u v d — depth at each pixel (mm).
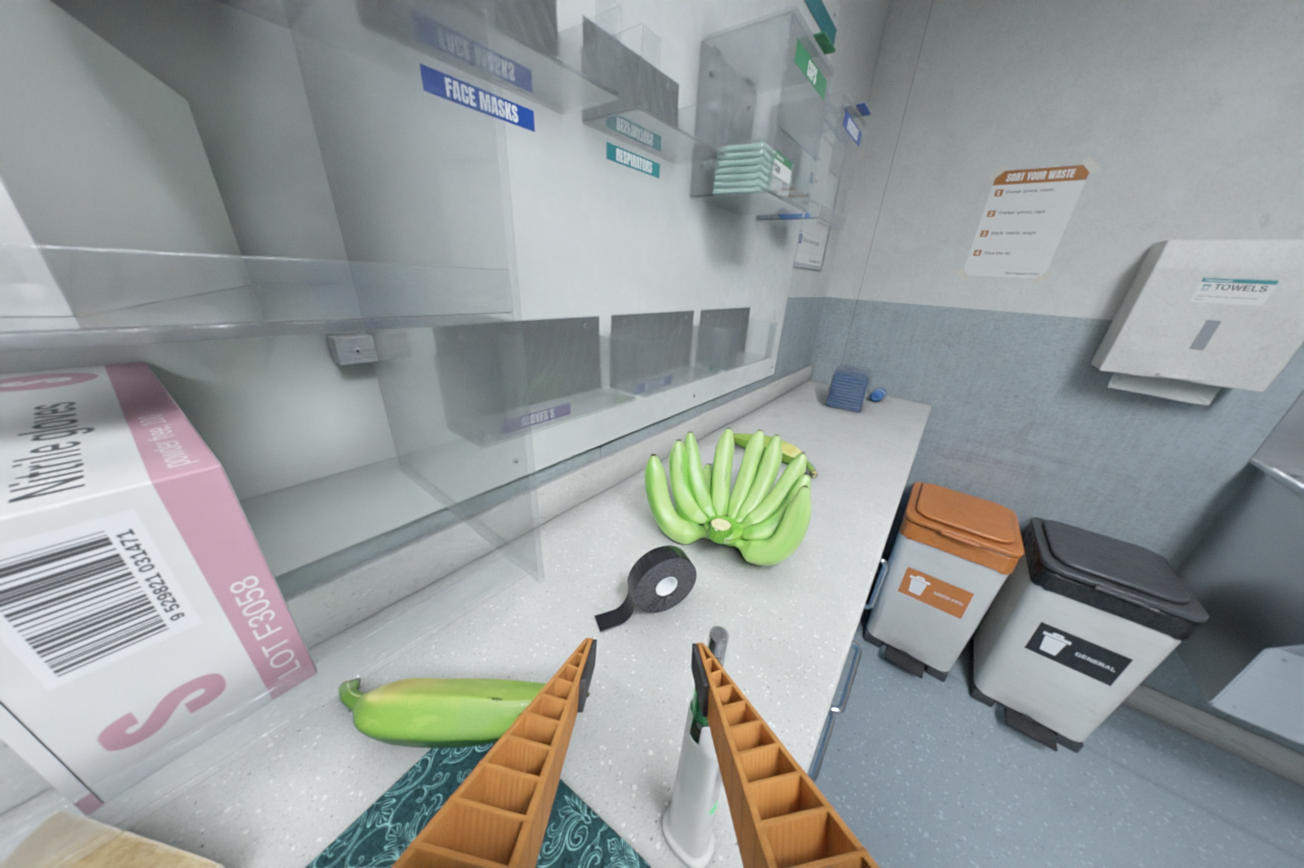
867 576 555
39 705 128
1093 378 1151
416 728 307
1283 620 824
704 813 247
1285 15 825
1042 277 1155
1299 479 904
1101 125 1012
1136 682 1023
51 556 122
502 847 74
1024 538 1274
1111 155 1016
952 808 1021
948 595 1241
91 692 136
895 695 1296
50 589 123
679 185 653
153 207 176
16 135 116
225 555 155
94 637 133
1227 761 1168
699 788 239
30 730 128
